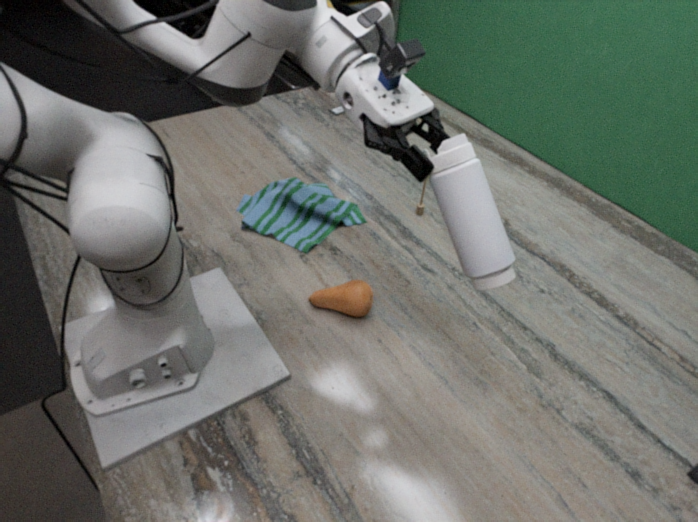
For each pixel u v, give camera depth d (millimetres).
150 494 690
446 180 611
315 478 717
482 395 832
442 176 612
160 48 597
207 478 709
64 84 3426
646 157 1160
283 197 1134
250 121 1489
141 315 711
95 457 724
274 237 1103
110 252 536
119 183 544
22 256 2172
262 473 718
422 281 1024
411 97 654
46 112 526
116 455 713
